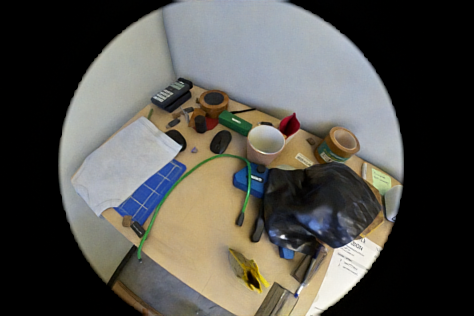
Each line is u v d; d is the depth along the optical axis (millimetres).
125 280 969
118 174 433
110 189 411
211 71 592
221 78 596
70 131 398
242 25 403
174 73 697
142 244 346
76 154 451
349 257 357
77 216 533
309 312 291
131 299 875
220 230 385
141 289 954
